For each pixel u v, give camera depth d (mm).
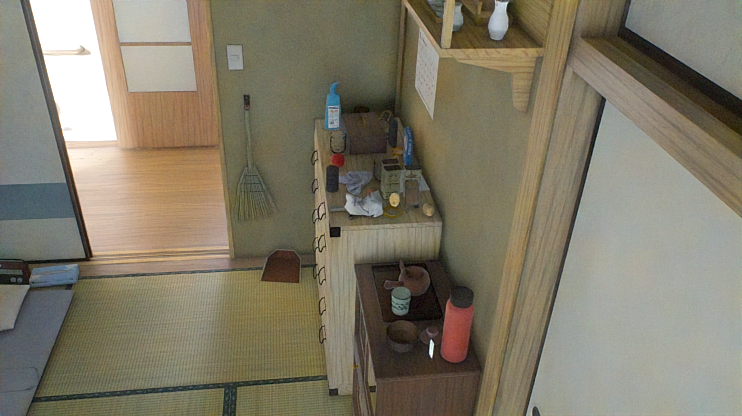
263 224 3591
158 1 4247
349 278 2500
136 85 4534
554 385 1659
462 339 1936
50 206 3389
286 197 3515
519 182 1638
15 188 3306
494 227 1849
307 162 3415
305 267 3635
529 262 1583
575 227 1501
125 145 4748
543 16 1409
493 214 1853
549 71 1400
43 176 3291
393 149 2889
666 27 1118
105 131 4716
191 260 3651
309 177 3467
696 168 928
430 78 2544
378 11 3028
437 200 2523
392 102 3293
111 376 2901
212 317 3256
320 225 2993
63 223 3455
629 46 1229
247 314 3285
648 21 1171
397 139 2996
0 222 3401
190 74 4543
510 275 1698
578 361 1515
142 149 4775
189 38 4406
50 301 3213
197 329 3178
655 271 1182
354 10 3010
